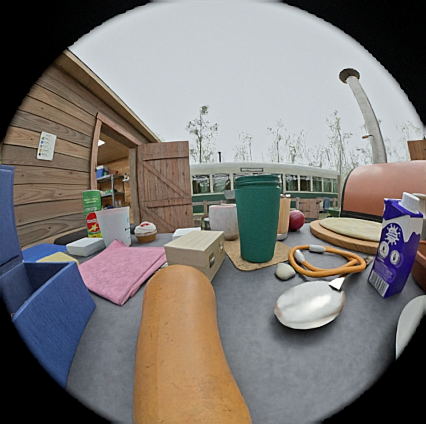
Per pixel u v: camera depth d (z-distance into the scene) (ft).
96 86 1.500
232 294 0.417
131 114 3.726
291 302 0.311
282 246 0.786
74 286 0.214
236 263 0.631
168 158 5.681
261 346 0.207
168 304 0.190
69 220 2.023
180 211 6.241
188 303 0.200
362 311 0.174
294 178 18.942
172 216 6.193
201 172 18.346
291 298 0.325
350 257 0.449
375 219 1.076
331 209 11.443
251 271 0.556
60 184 1.665
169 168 5.779
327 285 0.321
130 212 7.628
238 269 0.581
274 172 18.665
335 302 0.242
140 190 5.634
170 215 6.163
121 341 0.193
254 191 0.523
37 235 1.011
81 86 1.078
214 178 18.605
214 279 0.517
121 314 0.288
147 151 5.378
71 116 1.355
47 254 0.662
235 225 0.922
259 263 0.608
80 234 1.565
